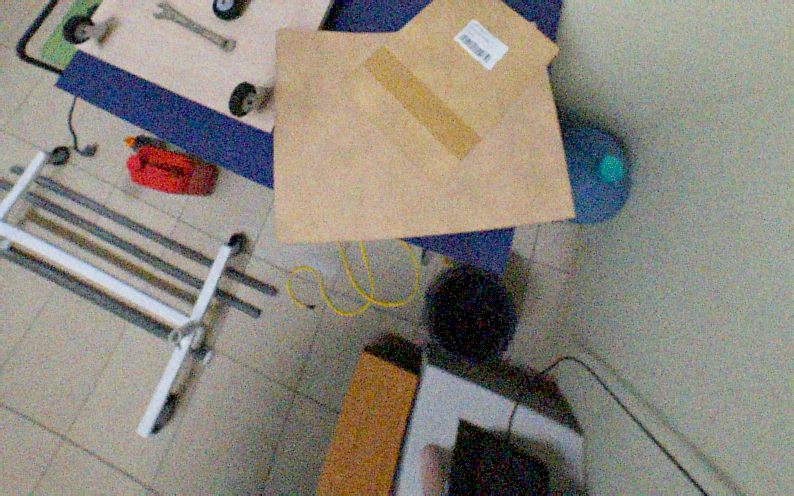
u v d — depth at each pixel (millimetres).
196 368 1096
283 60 574
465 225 518
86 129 1426
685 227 786
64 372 1103
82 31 567
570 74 922
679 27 619
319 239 516
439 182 541
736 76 681
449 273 983
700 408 648
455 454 866
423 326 1137
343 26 658
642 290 851
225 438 1029
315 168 553
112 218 1264
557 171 548
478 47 627
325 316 1154
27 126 1434
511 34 635
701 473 629
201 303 1070
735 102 759
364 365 973
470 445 872
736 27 567
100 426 1051
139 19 628
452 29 641
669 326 746
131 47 606
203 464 1010
